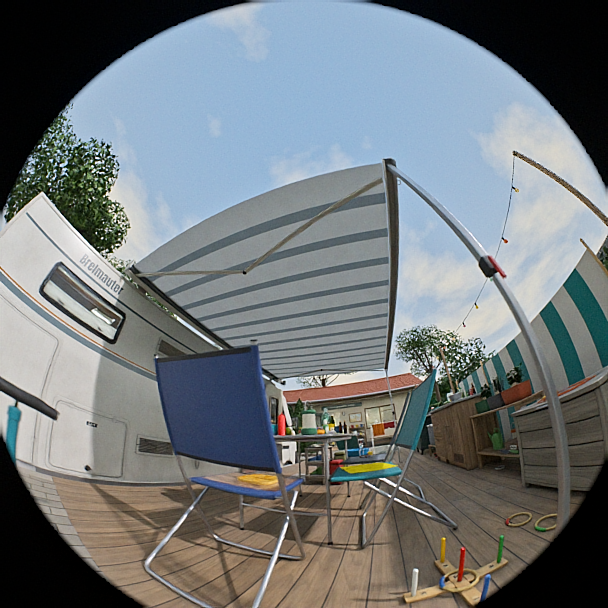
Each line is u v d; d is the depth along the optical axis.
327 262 1.715
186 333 2.428
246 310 2.363
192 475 1.814
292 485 0.767
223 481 0.719
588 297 0.469
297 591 0.307
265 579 0.297
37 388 0.533
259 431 0.612
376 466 1.062
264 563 0.490
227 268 1.759
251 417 0.621
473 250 0.462
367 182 1.080
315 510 1.250
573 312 0.634
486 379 2.050
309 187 1.136
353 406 9.827
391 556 0.478
